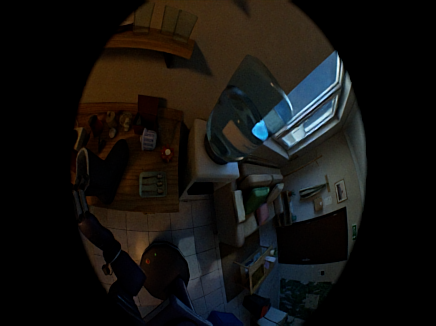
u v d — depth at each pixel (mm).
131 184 315
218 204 1213
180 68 321
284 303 1213
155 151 432
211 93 482
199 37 226
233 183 1045
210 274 1052
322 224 1108
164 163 446
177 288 519
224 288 1046
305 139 1282
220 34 226
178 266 724
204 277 992
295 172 1957
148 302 444
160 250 691
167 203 399
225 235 1033
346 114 436
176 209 415
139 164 363
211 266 1111
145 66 241
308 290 820
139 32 88
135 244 683
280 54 270
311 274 956
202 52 284
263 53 288
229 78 415
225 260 1249
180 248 998
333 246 703
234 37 238
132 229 723
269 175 1236
